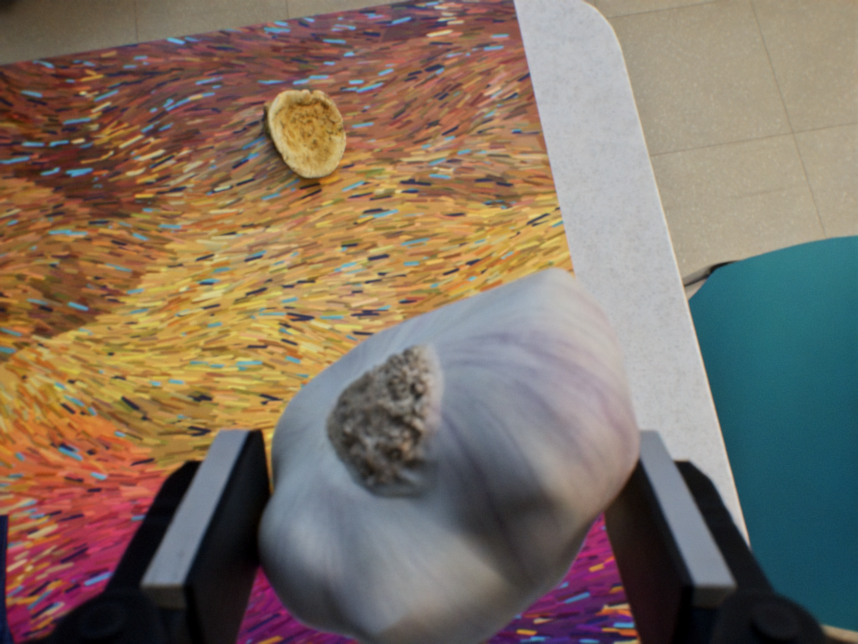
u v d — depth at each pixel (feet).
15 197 1.612
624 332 1.510
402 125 1.634
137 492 1.447
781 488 2.340
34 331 1.534
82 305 1.546
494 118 1.633
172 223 1.588
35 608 1.397
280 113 1.482
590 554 1.399
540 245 1.557
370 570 0.326
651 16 4.473
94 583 1.406
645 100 4.332
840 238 2.511
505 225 1.570
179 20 4.540
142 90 1.671
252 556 0.371
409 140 1.625
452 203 1.585
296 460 0.380
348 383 0.383
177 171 1.618
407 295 1.536
